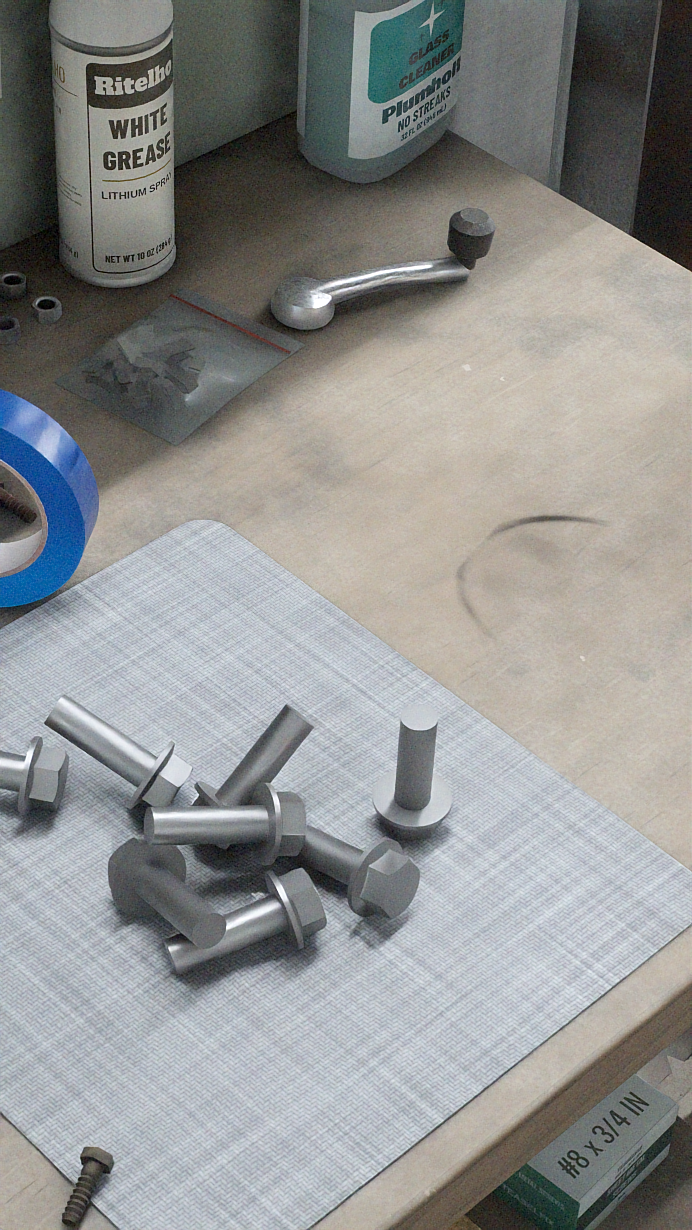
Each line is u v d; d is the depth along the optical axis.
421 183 1.480
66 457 1.140
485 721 1.157
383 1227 0.960
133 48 1.292
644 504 1.276
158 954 1.049
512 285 1.409
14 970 1.040
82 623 1.193
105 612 1.199
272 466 1.286
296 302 1.362
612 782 1.134
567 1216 1.670
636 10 1.489
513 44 1.739
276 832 1.048
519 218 1.458
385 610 1.211
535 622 1.209
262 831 1.056
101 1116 0.989
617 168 1.564
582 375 1.352
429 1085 1.006
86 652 1.179
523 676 1.181
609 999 1.044
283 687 1.167
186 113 1.459
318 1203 0.964
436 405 1.328
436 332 1.374
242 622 1.198
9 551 1.195
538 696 1.172
